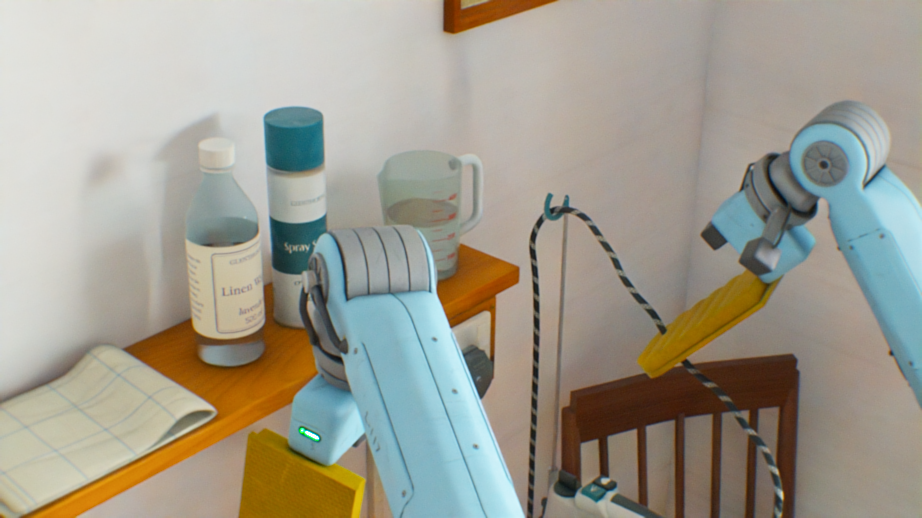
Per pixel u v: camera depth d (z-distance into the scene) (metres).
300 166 1.295
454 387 0.902
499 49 1.635
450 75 1.582
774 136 1.980
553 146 1.780
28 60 1.161
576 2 1.723
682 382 1.944
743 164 2.030
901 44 1.807
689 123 2.024
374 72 1.485
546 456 2.004
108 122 1.242
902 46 1.807
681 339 1.309
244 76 1.347
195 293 1.274
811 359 2.063
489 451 0.882
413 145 1.570
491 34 1.615
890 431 2.012
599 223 1.921
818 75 1.902
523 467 1.965
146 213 1.307
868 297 1.211
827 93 1.902
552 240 1.844
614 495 1.444
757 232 1.250
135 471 1.162
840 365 2.032
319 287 0.974
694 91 2.007
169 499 1.446
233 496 1.520
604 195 1.908
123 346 1.335
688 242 2.132
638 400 1.926
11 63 1.150
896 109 1.842
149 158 1.290
